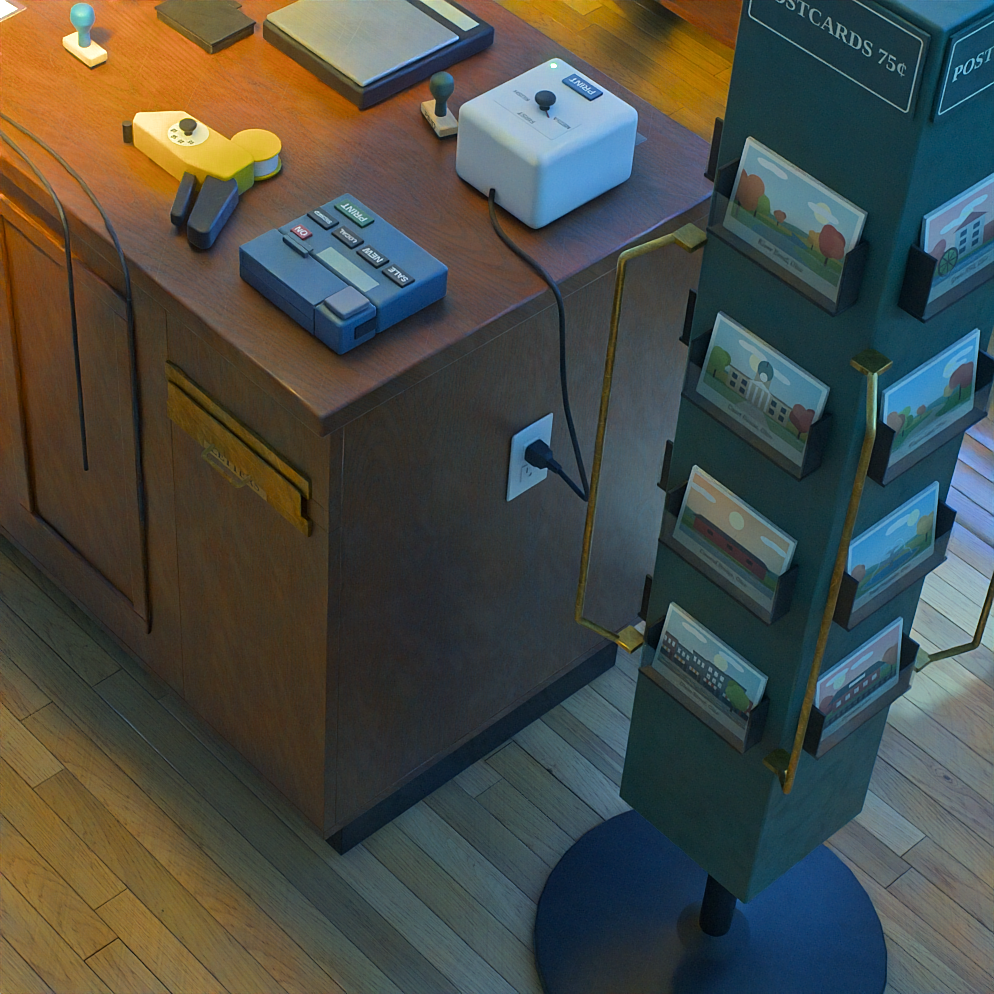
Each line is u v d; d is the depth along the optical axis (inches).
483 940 130.15
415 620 122.81
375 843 134.20
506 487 121.68
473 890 132.37
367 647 120.96
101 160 117.06
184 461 120.40
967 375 98.52
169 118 117.11
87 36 121.71
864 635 108.20
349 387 106.88
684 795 116.78
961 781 139.67
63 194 115.09
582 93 115.39
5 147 117.33
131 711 139.75
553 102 113.98
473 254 113.74
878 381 93.97
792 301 93.98
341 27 123.09
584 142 113.35
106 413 124.64
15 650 142.45
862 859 135.36
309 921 130.35
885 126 85.83
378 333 109.48
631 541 134.77
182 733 138.84
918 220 88.50
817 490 98.25
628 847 133.64
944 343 96.33
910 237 88.83
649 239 116.27
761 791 111.60
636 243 115.63
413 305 109.79
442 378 111.89
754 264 94.65
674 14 192.25
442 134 119.34
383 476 113.08
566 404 115.63
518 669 133.91
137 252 112.44
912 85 83.69
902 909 133.14
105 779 136.21
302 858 133.23
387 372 107.70
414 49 122.12
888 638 109.74
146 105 120.32
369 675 122.68
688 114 183.08
